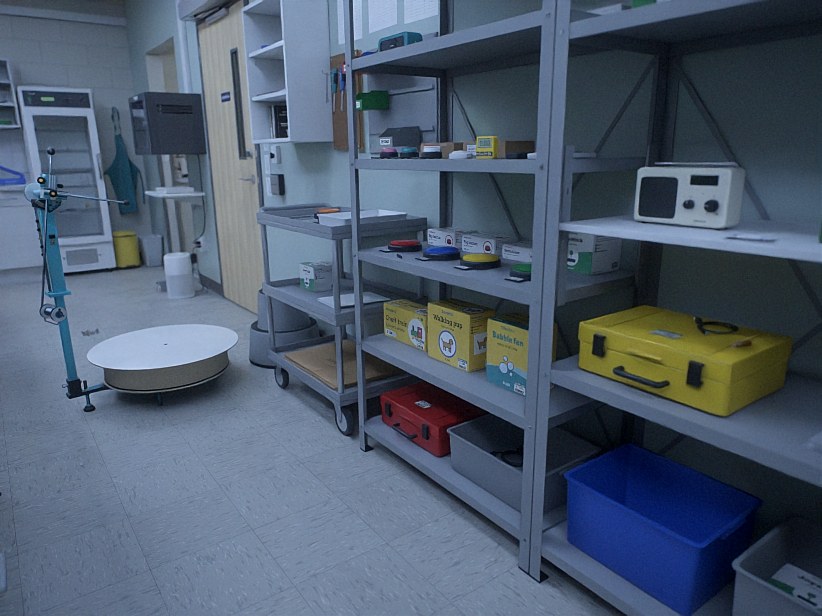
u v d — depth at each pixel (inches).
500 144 71.36
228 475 84.61
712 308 60.01
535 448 59.68
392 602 60.27
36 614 59.40
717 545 51.35
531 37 62.65
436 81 88.45
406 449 81.65
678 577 51.20
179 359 106.29
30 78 222.97
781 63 51.45
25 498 79.66
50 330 156.89
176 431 98.35
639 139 63.53
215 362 111.89
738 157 55.60
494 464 68.74
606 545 57.30
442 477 74.50
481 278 63.67
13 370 127.75
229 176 167.59
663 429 66.91
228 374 123.52
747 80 53.89
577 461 67.16
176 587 62.82
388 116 99.92
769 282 55.16
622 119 64.80
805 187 51.49
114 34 235.99
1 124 212.16
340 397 91.88
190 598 61.23
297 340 126.18
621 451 65.24
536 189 54.03
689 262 61.20
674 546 50.90
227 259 180.92
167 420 102.49
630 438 70.08
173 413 105.23
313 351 113.01
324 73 109.58
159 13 198.54
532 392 58.73
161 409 106.97
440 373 73.01
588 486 62.61
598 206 69.15
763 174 54.08
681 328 52.86
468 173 86.53
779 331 55.15
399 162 70.95
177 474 85.08
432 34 87.43
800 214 52.15
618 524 55.54
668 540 51.29
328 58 112.66
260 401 109.78
